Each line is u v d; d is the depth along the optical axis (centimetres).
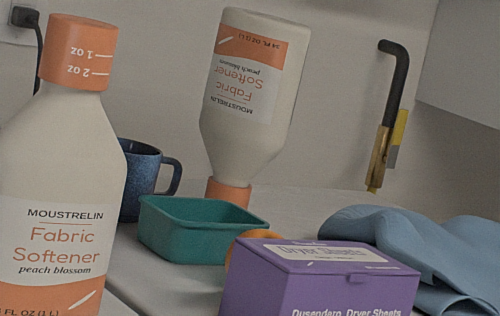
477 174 219.2
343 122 198.3
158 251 131.1
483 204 222.3
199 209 140.1
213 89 149.6
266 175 192.6
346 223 145.0
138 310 115.6
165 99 178.2
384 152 195.3
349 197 184.6
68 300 99.3
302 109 192.9
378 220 140.3
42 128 95.0
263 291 110.5
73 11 166.2
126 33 171.6
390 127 194.8
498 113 189.9
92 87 95.9
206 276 128.3
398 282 115.6
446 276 132.4
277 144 147.4
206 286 124.9
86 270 99.6
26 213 95.3
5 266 95.9
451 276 134.1
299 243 117.5
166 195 146.0
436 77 201.5
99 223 99.1
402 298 116.5
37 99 96.5
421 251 137.7
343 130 198.8
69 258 98.2
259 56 145.1
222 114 148.5
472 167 218.0
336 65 194.2
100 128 97.6
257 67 145.3
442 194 215.7
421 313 132.6
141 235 134.1
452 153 214.2
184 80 179.1
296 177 196.1
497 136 219.3
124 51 172.3
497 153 220.6
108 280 120.8
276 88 145.1
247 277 112.6
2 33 160.7
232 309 114.2
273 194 174.8
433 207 215.3
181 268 129.1
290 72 145.3
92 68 95.4
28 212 95.3
